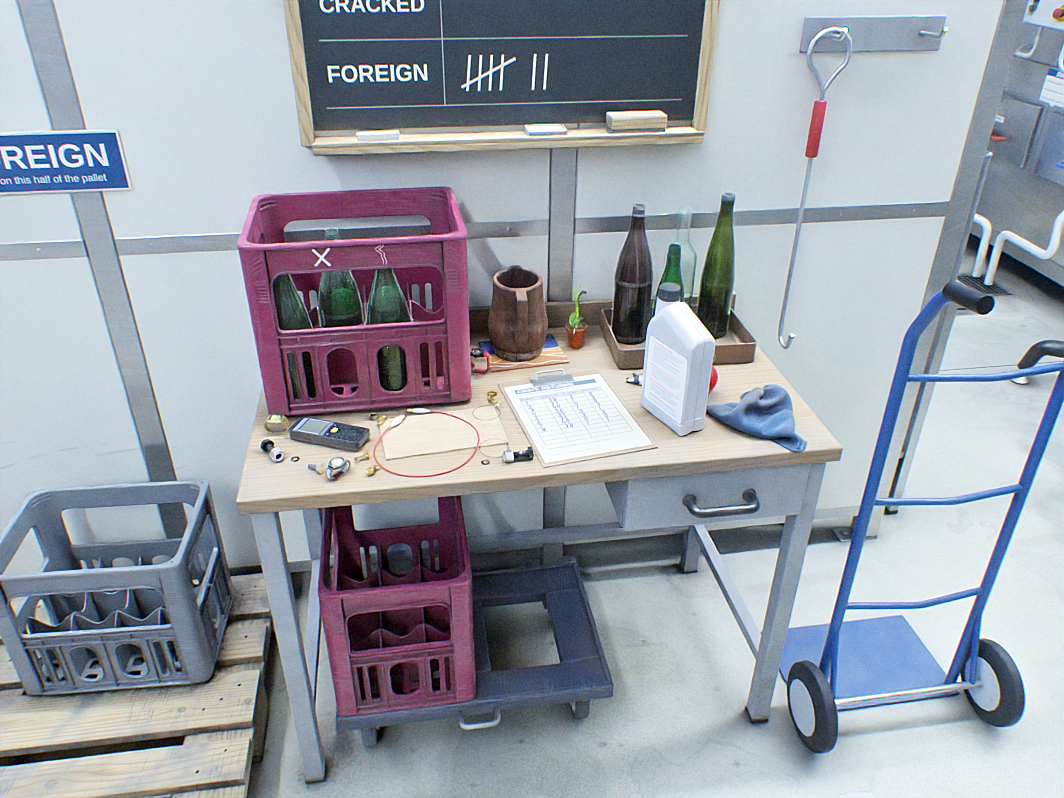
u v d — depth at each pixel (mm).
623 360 1821
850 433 2358
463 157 1793
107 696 1881
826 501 2476
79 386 1917
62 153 1657
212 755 1756
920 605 1861
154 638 1820
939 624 2288
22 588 1719
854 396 2293
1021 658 2189
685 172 1889
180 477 2082
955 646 2222
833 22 1766
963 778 1890
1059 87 3795
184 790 1704
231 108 1670
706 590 2390
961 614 2321
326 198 1728
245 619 2109
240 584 2187
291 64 1624
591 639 2013
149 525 2139
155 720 1828
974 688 2019
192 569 2230
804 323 2146
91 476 2040
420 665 1780
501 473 1505
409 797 1836
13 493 2030
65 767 1729
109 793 1680
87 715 1838
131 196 1724
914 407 2505
